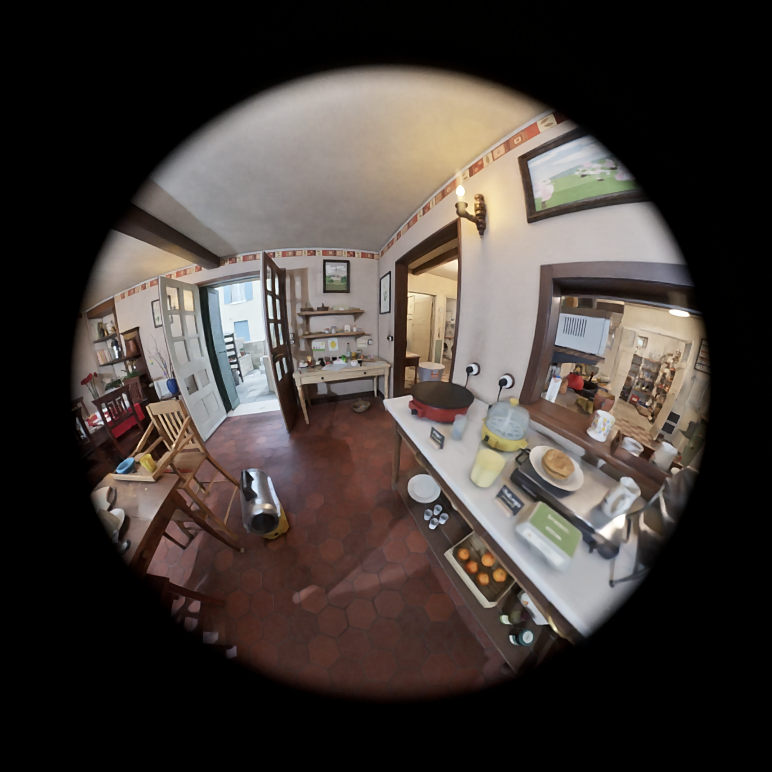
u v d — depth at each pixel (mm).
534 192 309
